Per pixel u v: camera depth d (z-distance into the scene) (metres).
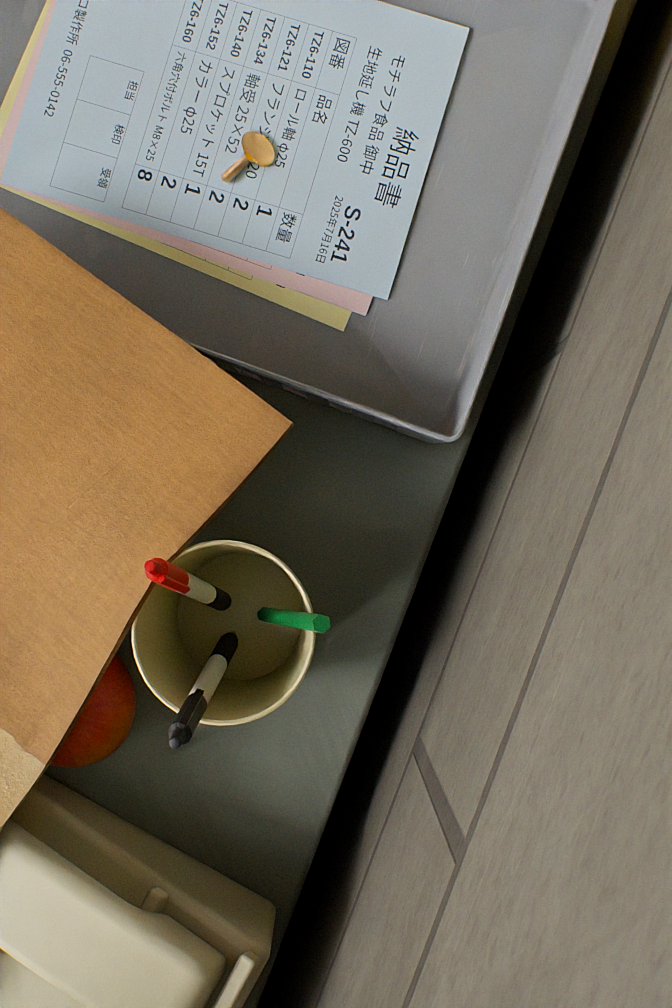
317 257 0.628
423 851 0.437
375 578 0.630
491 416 0.794
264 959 0.555
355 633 0.629
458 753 0.442
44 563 0.545
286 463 0.632
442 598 0.679
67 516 0.543
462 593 0.601
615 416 0.389
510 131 0.632
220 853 0.626
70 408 0.549
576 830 0.262
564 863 0.261
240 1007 0.557
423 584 0.823
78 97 0.631
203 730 0.628
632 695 0.258
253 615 0.626
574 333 0.555
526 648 0.391
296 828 0.627
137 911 0.539
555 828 0.279
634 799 0.232
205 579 0.626
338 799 0.848
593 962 0.221
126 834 0.600
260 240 0.628
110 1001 0.526
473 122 0.633
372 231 0.629
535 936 0.262
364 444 0.632
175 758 0.628
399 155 0.630
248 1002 0.624
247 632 0.625
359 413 0.588
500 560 0.517
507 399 0.735
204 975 0.525
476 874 0.340
